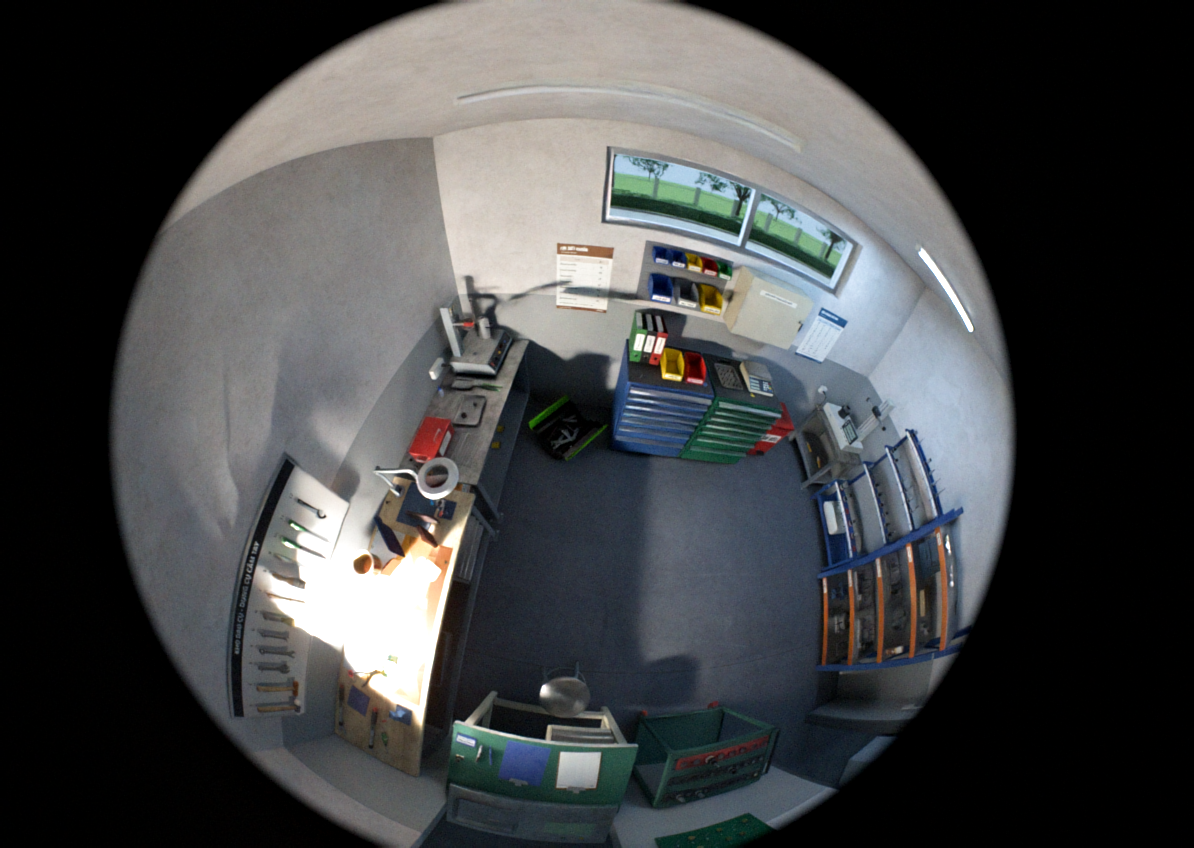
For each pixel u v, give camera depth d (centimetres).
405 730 73.5
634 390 201.2
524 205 149.6
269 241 44.5
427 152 104.0
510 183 135.4
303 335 80.5
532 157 118.2
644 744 111.4
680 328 216.7
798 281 146.3
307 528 90.5
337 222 74.1
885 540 120.3
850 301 135.2
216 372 40.3
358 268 100.9
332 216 69.4
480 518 188.9
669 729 117.9
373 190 84.2
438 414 199.8
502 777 62.2
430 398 207.9
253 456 62.1
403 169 95.0
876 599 116.7
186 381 27.2
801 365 209.7
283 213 43.7
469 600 180.9
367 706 77.3
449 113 57.9
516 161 120.9
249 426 59.5
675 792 48.8
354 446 127.8
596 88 36.7
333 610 99.9
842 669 94.4
